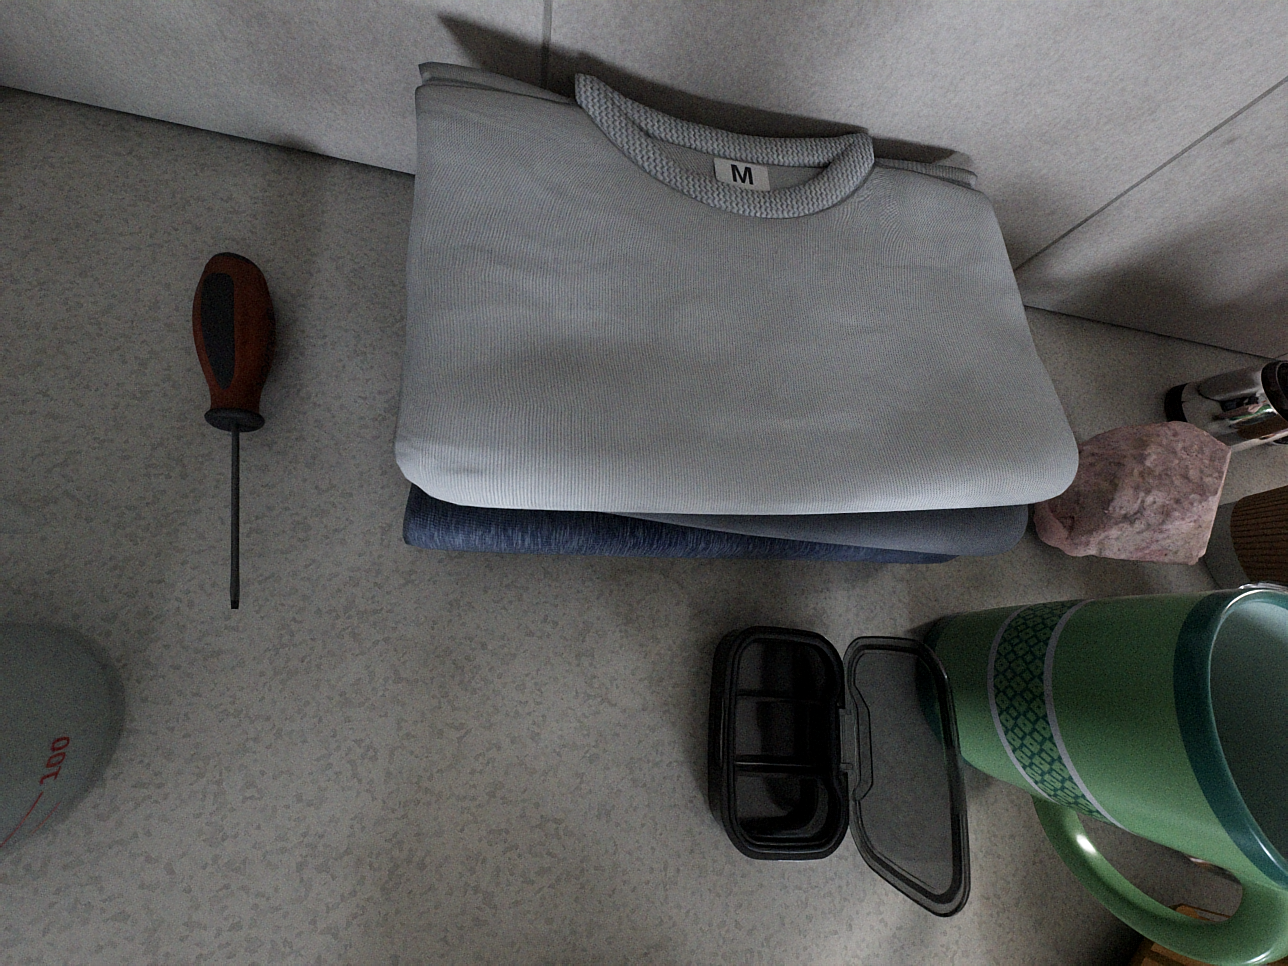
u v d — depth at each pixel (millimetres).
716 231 175
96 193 205
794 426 158
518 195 150
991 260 198
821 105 204
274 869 161
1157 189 239
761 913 192
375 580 191
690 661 212
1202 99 198
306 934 158
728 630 220
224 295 180
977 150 222
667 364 151
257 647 176
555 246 149
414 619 191
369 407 208
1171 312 329
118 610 169
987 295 192
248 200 220
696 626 217
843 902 200
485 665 192
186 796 161
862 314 179
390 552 195
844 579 241
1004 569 266
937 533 180
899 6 171
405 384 124
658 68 192
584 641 204
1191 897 240
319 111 212
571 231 153
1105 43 180
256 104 210
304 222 224
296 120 216
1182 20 173
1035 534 278
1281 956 143
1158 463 237
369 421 207
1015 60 186
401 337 220
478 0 172
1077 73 190
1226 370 366
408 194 240
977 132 214
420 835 173
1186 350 361
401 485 203
